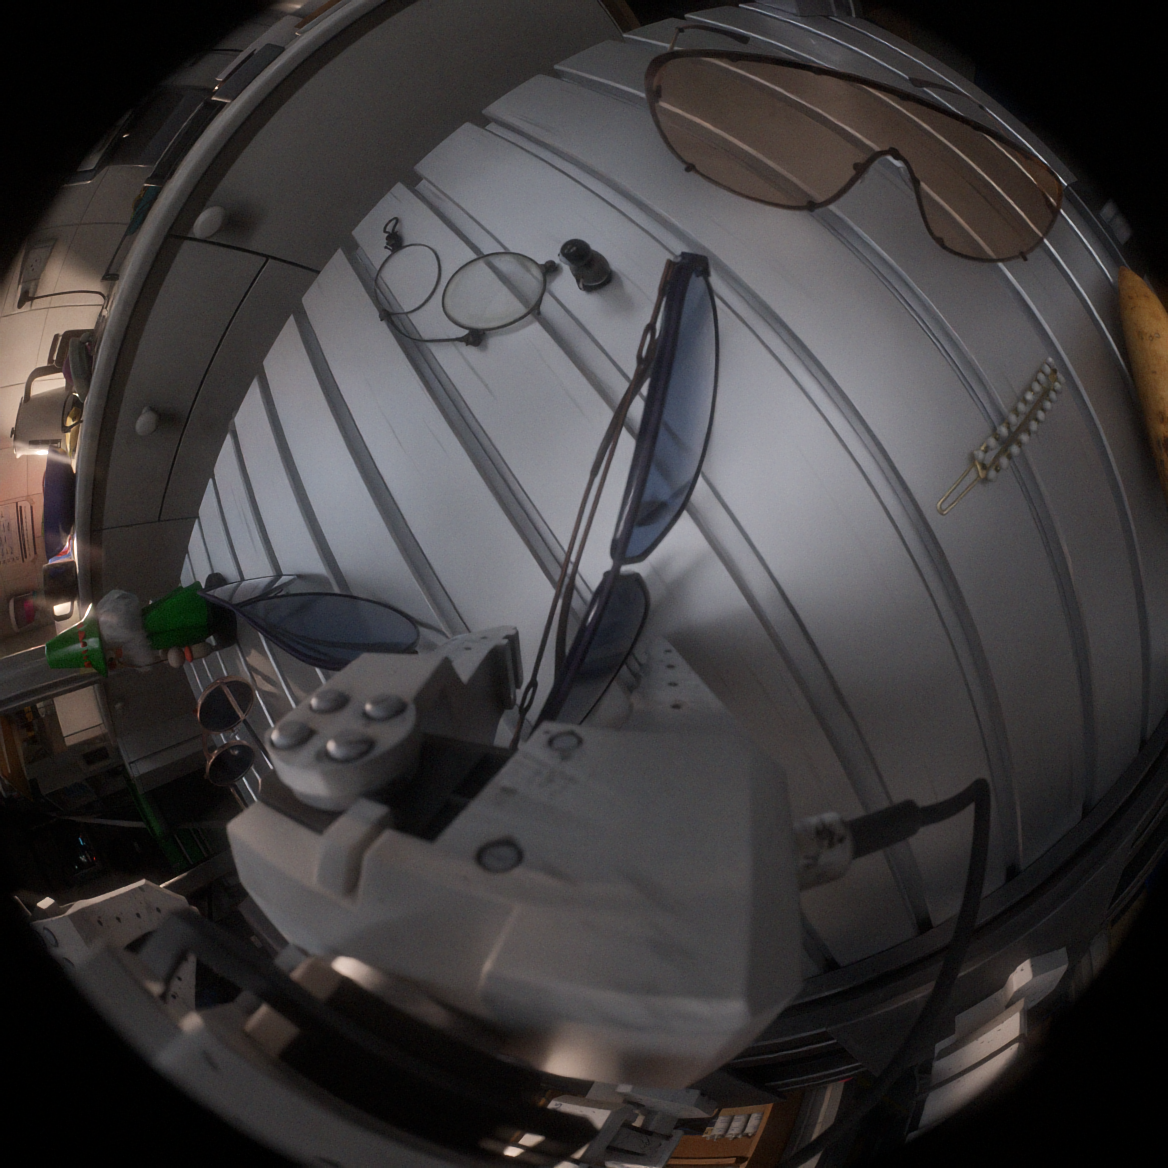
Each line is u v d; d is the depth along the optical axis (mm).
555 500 147
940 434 97
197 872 209
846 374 106
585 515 144
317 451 191
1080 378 63
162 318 246
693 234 114
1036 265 58
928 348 93
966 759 103
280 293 355
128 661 174
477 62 188
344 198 293
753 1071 127
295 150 192
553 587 152
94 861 1162
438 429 161
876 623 113
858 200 88
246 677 260
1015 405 82
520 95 121
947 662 105
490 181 136
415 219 153
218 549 254
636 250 122
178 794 1339
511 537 155
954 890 103
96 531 364
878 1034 74
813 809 127
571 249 108
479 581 163
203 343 326
